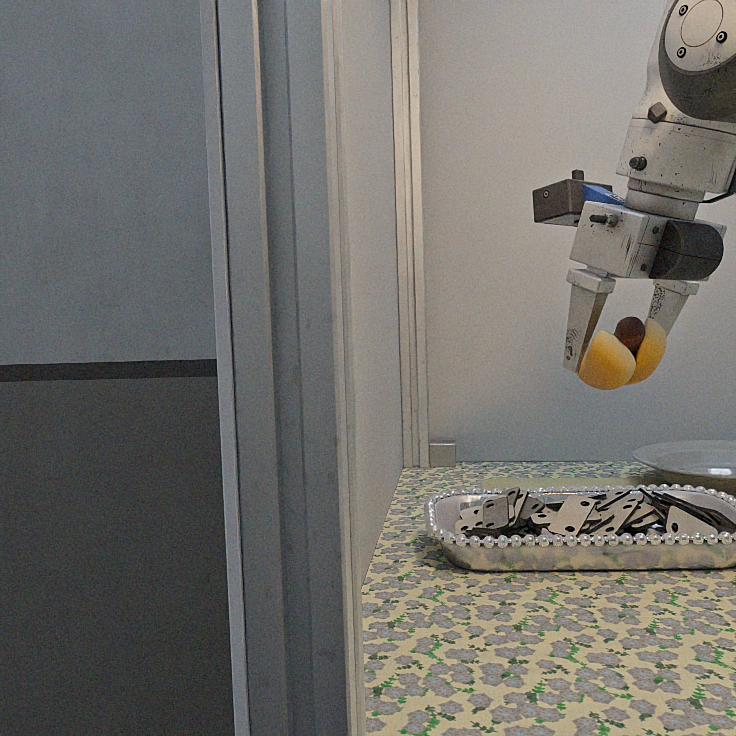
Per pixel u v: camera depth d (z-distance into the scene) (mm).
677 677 420
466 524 666
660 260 566
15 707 1254
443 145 1036
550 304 1034
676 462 928
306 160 246
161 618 1212
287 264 259
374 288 721
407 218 1021
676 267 557
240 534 261
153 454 1191
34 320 1195
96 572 1218
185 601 1205
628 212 554
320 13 241
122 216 1165
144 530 1203
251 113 247
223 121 249
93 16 1145
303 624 269
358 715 286
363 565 590
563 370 1038
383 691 415
